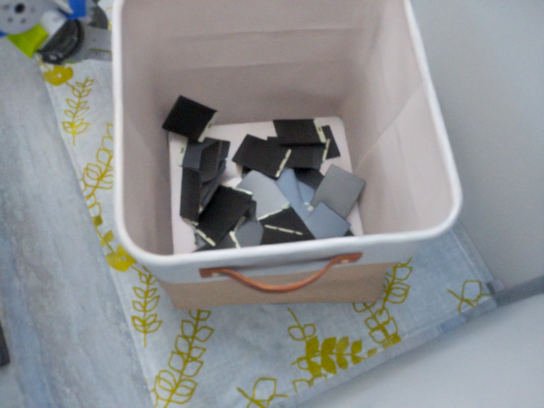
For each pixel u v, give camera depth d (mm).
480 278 785
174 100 765
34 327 730
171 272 493
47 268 760
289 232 732
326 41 673
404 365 576
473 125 692
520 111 598
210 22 615
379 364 734
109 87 871
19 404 694
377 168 696
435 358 507
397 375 515
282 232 731
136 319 739
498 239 737
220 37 643
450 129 748
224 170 753
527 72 565
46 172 813
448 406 275
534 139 593
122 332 733
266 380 718
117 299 749
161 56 660
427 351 610
